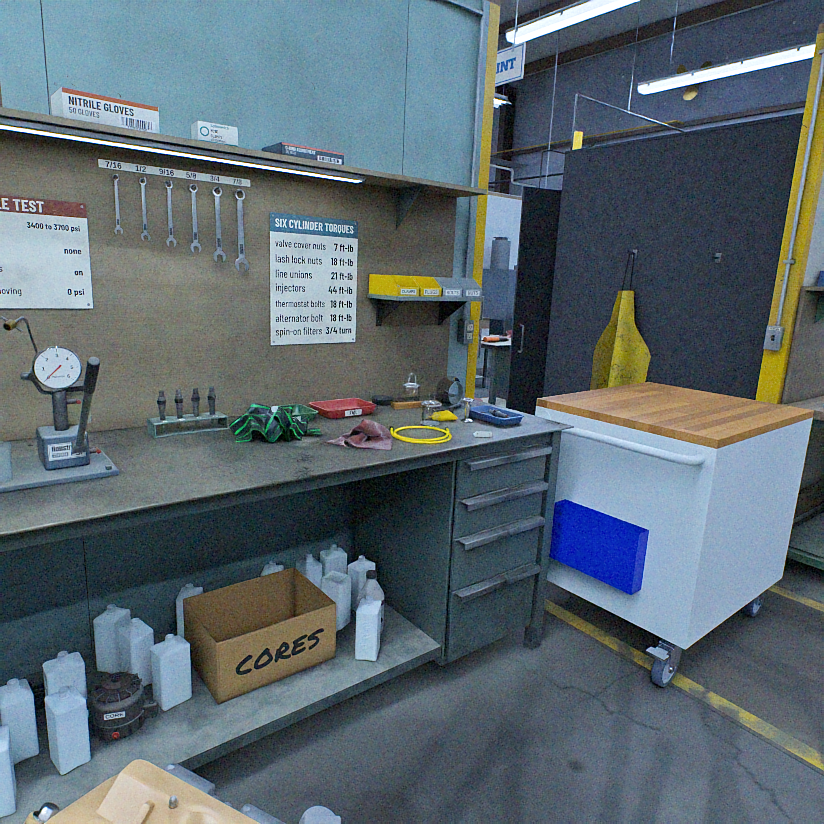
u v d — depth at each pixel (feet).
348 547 8.559
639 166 11.551
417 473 6.956
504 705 6.841
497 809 5.496
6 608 6.036
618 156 11.877
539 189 13.202
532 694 7.044
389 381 8.343
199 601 6.536
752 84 25.218
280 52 6.623
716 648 8.106
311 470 5.260
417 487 6.983
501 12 28.150
